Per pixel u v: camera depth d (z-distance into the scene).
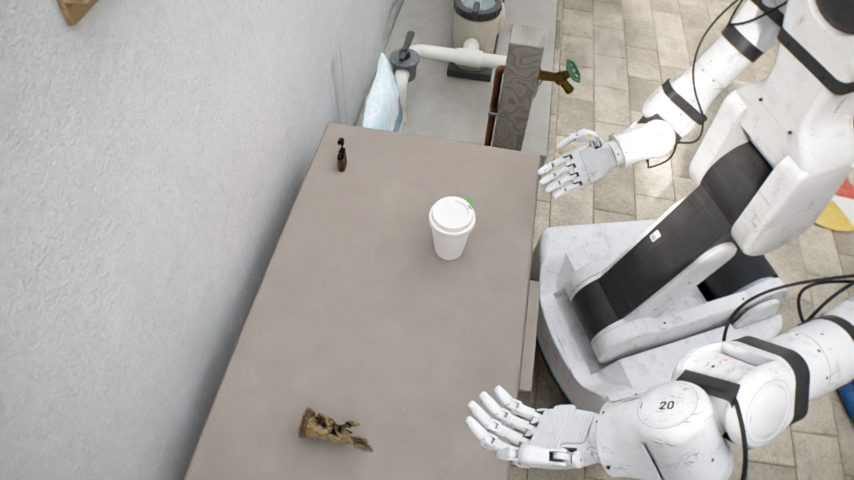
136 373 0.835
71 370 0.679
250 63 1.055
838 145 0.758
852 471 1.396
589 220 1.890
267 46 1.117
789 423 0.510
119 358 0.784
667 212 1.073
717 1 2.747
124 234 0.754
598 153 1.132
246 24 1.006
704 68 1.038
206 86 0.907
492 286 1.106
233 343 1.205
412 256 1.144
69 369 0.675
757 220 0.873
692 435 0.477
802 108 0.734
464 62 1.902
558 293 1.362
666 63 2.416
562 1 2.687
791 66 0.730
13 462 0.590
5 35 0.496
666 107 1.092
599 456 0.546
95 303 0.711
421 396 0.973
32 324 0.599
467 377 0.995
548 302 1.339
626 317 1.152
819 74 0.684
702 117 1.078
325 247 1.153
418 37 2.243
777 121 0.792
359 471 0.896
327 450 0.915
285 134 1.309
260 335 1.034
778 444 1.446
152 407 0.897
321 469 0.897
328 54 1.521
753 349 0.542
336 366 1.003
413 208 1.216
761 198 0.852
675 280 1.051
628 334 1.139
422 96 2.032
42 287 0.608
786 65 0.739
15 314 0.571
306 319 1.056
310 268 1.122
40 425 0.631
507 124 1.593
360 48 1.846
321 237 1.167
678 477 0.506
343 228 1.182
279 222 1.372
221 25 0.916
